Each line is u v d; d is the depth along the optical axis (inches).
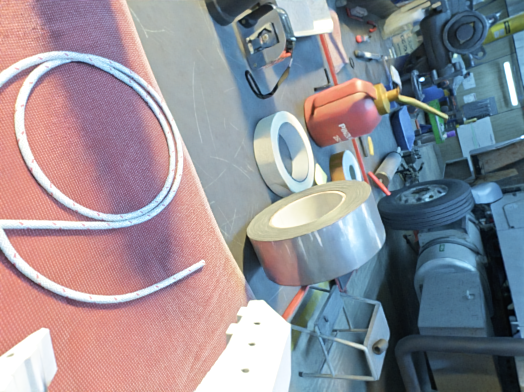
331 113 20.55
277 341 3.45
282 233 11.96
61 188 8.42
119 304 9.06
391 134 57.68
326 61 27.61
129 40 11.10
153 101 11.43
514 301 97.65
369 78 52.34
